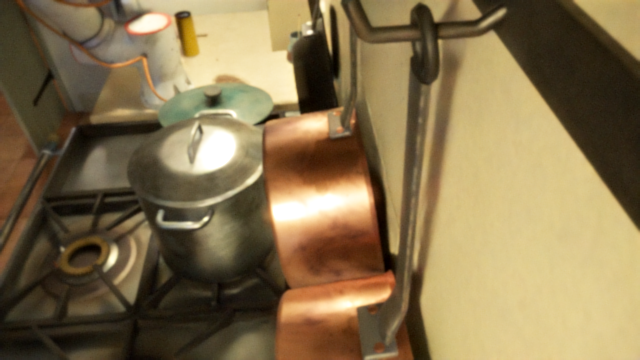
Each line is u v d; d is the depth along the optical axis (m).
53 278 0.984
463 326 0.251
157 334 0.889
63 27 1.151
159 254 1.007
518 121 0.169
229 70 1.478
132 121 1.321
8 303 0.899
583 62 0.120
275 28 1.498
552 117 0.146
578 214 0.136
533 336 0.170
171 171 0.799
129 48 1.244
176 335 0.886
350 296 0.323
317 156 0.428
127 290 0.961
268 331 0.884
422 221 0.324
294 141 0.441
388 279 0.335
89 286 0.967
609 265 0.124
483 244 0.213
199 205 0.766
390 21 0.381
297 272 0.443
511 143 0.176
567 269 0.144
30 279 0.990
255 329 0.888
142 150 0.863
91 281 0.972
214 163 0.808
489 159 0.199
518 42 0.154
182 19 1.451
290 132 0.452
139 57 1.238
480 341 0.227
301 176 0.423
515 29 0.155
